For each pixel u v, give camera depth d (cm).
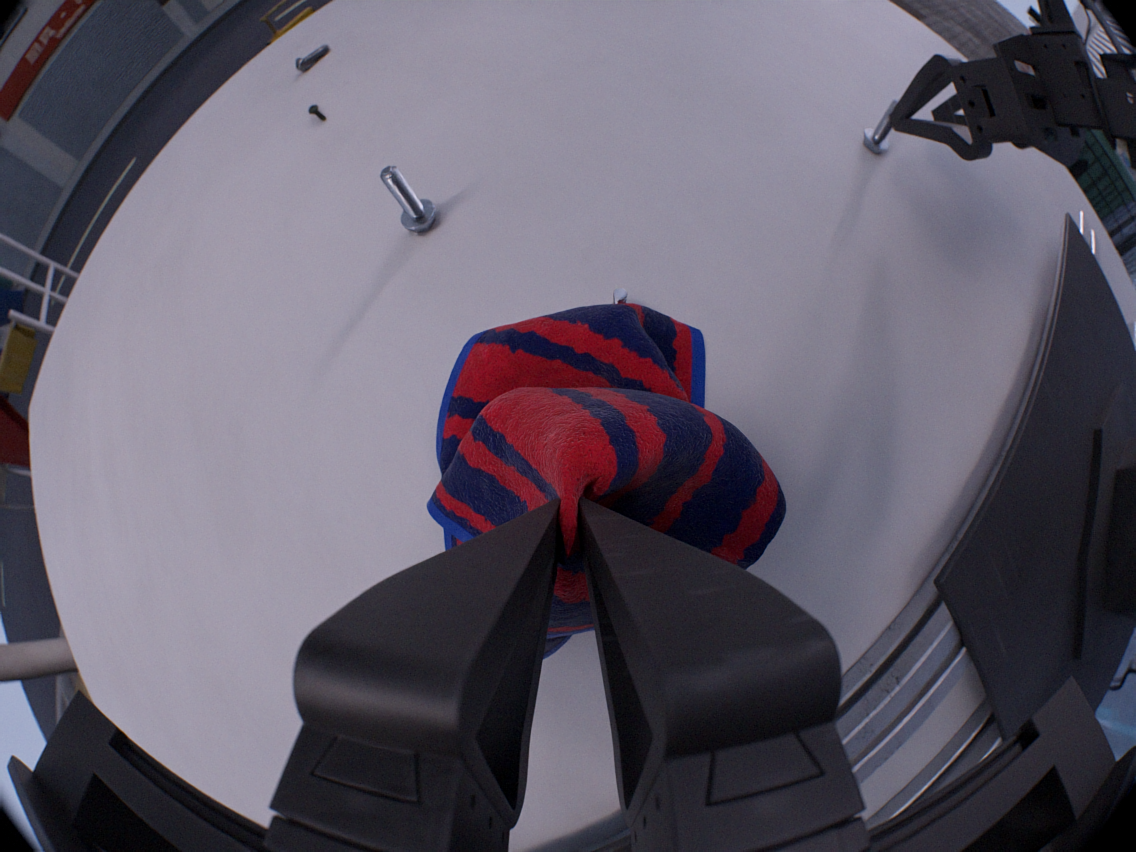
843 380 17.8
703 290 19.3
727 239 19.7
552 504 10.0
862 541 16.4
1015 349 16.2
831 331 18.2
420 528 19.0
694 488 13.6
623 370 16.7
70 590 22.8
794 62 21.7
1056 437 11.0
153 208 29.2
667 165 20.8
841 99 20.7
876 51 21.6
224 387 22.1
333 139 24.9
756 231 19.6
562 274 20.3
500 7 26.4
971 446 16.0
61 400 27.8
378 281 21.6
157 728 18.6
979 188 18.2
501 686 6.5
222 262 24.3
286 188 24.6
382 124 24.4
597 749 16.2
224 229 25.1
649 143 21.2
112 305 27.5
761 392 18.2
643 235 20.2
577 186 21.2
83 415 25.7
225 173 27.0
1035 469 11.1
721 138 20.8
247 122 28.4
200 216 26.3
